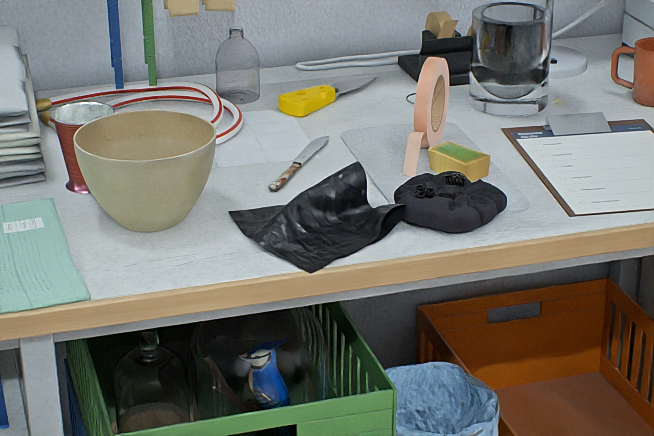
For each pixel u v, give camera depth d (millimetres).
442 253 1725
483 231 1782
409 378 2274
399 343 2710
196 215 1830
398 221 1774
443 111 2048
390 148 2029
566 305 2700
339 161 1995
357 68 2368
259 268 1690
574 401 2693
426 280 1775
